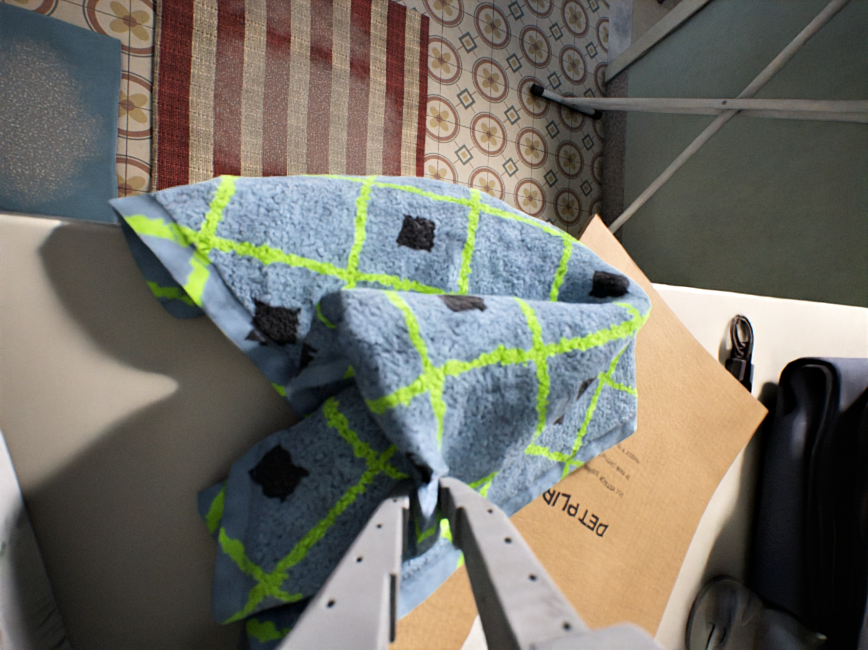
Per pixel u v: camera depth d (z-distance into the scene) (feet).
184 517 0.326
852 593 0.694
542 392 0.333
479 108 3.420
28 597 0.263
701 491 0.686
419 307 0.296
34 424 0.280
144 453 0.312
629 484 0.593
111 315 0.300
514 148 3.620
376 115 2.950
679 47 3.344
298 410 0.343
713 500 0.739
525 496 0.472
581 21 4.002
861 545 0.693
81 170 2.144
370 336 0.265
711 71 3.056
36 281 0.279
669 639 0.678
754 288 2.701
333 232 0.359
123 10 2.225
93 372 0.296
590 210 4.136
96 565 0.299
